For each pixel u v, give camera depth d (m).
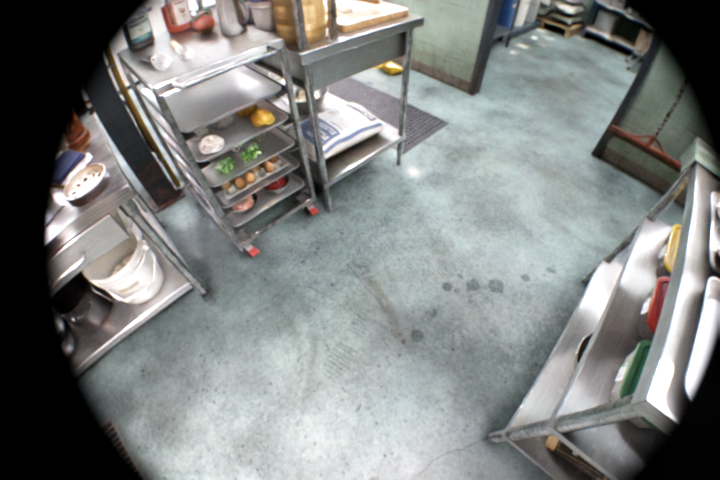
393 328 1.278
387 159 1.963
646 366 0.407
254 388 1.108
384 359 1.199
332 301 1.343
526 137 2.193
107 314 1.065
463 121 2.281
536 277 1.456
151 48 0.920
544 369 0.997
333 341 1.235
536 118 2.375
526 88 2.709
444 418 1.073
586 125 2.371
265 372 1.147
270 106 1.207
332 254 1.496
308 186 1.458
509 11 3.286
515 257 1.525
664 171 1.811
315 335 1.247
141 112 2.304
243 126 1.142
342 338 1.244
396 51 1.369
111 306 1.091
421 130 2.177
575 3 3.638
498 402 1.109
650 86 1.591
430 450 1.007
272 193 1.424
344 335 1.252
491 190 1.820
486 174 1.909
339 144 1.551
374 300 1.353
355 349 1.219
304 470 0.952
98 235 0.767
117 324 1.060
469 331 1.281
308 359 1.186
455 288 1.405
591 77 3.038
